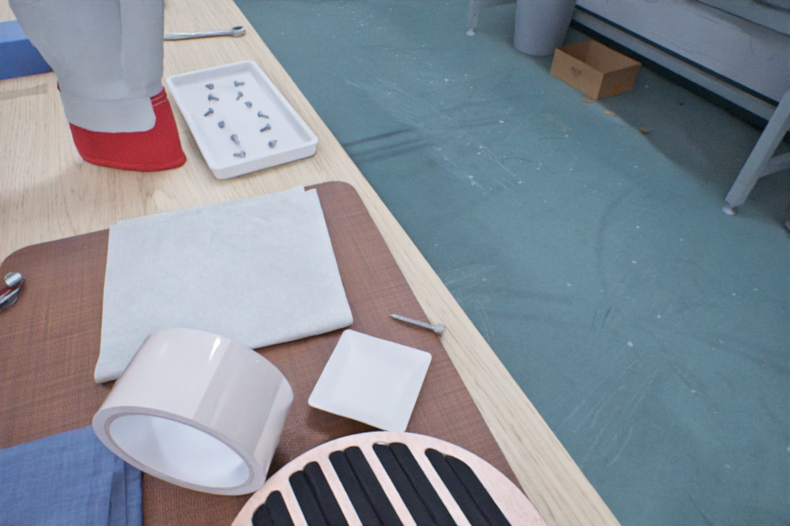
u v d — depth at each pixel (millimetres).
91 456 325
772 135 1537
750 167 1624
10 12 887
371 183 1863
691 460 1142
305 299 416
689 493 1092
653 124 2151
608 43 2692
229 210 497
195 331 281
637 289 1501
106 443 291
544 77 2453
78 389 365
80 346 391
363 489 297
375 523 281
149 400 251
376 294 427
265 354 385
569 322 1416
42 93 681
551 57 2611
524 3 2498
